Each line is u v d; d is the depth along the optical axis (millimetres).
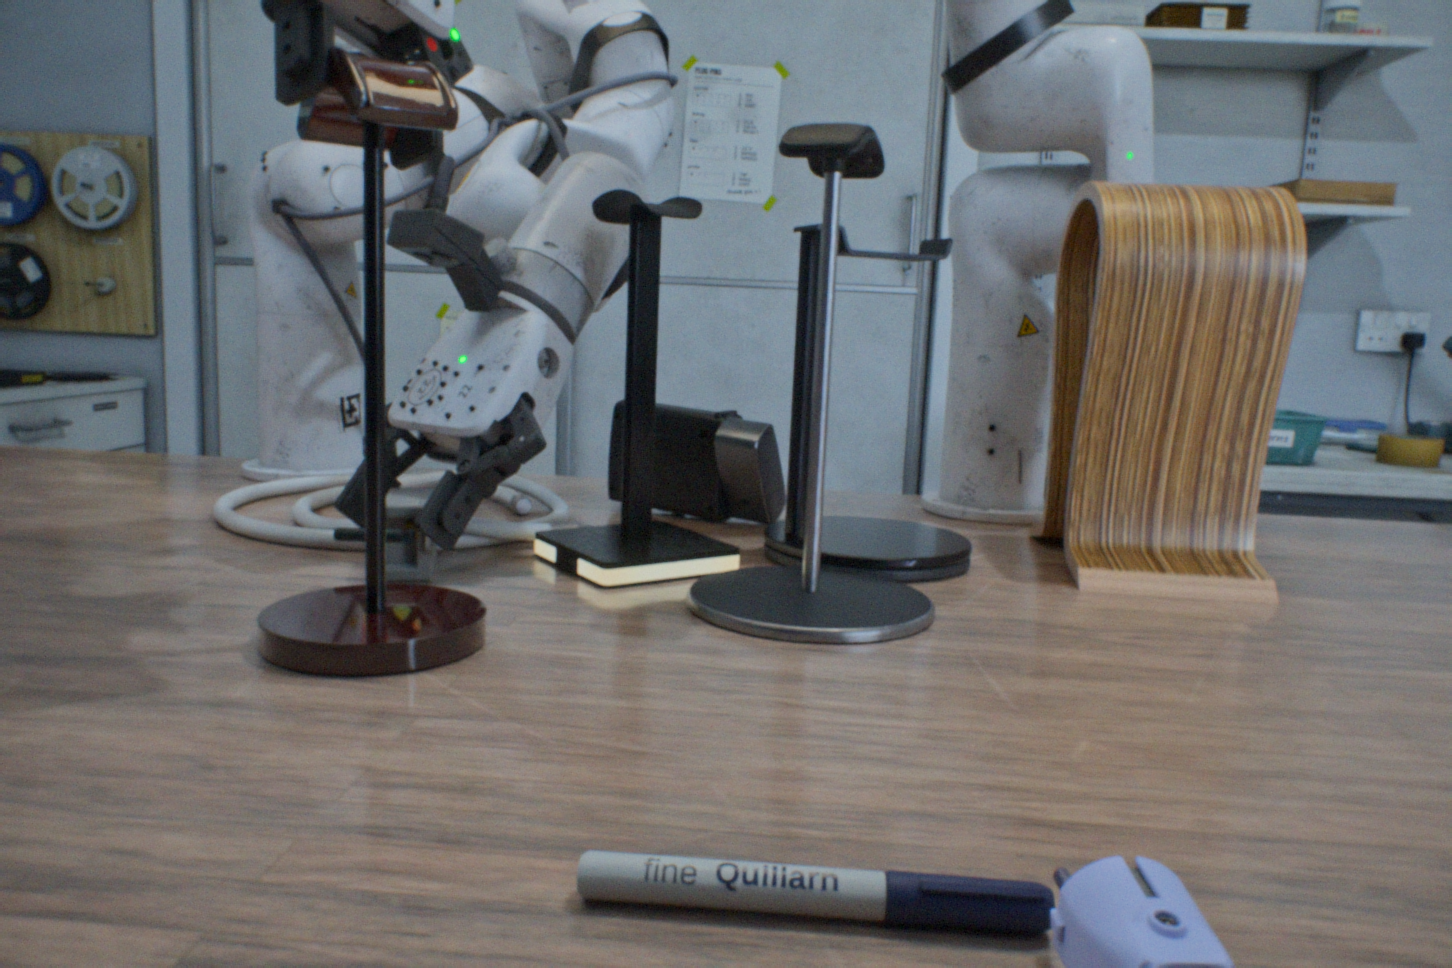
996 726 464
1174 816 385
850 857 345
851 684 510
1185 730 469
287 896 309
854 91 2403
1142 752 442
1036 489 967
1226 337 707
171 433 2507
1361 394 2390
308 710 448
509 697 473
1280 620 660
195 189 2456
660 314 2494
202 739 415
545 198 751
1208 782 416
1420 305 2357
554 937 294
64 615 564
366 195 506
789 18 2387
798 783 399
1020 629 616
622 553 687
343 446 1022
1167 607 680
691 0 2390
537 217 740
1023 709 486
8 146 2377
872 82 2398
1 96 2429
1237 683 536
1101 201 715
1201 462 740
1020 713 481
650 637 570
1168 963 238
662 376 2515
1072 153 2343
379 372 519
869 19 2379
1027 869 343
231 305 2498
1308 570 808
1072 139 864
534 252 725
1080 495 754
